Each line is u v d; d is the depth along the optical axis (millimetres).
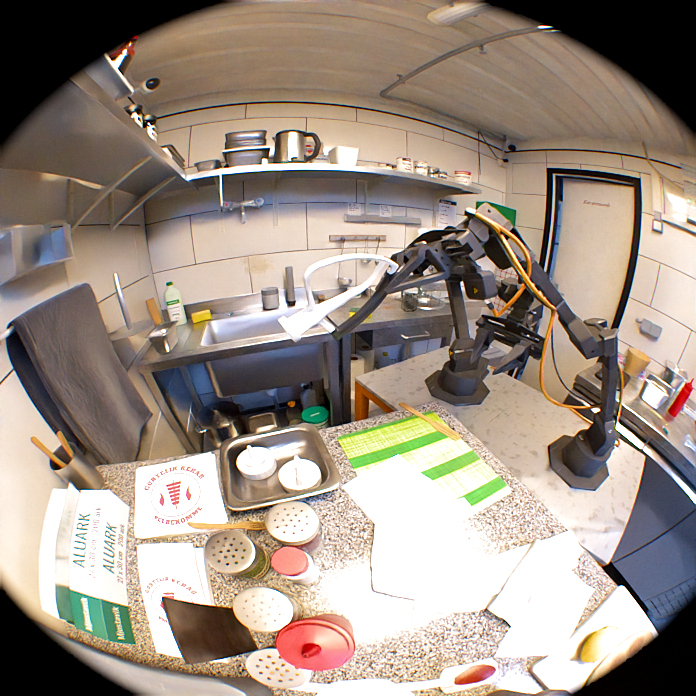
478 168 1307
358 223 1334
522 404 740
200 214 1009
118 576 161
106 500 243
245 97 655
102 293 598
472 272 344
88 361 418
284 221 1195
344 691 76
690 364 588
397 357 1994
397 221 1369
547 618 130
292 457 441
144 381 883
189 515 301
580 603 123
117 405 525
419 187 1300
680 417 511
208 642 85
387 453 450
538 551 227
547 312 1681
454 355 743
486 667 84
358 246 1416
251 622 130
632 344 976
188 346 959
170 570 197
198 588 190
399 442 474
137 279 888
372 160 1122
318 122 891
